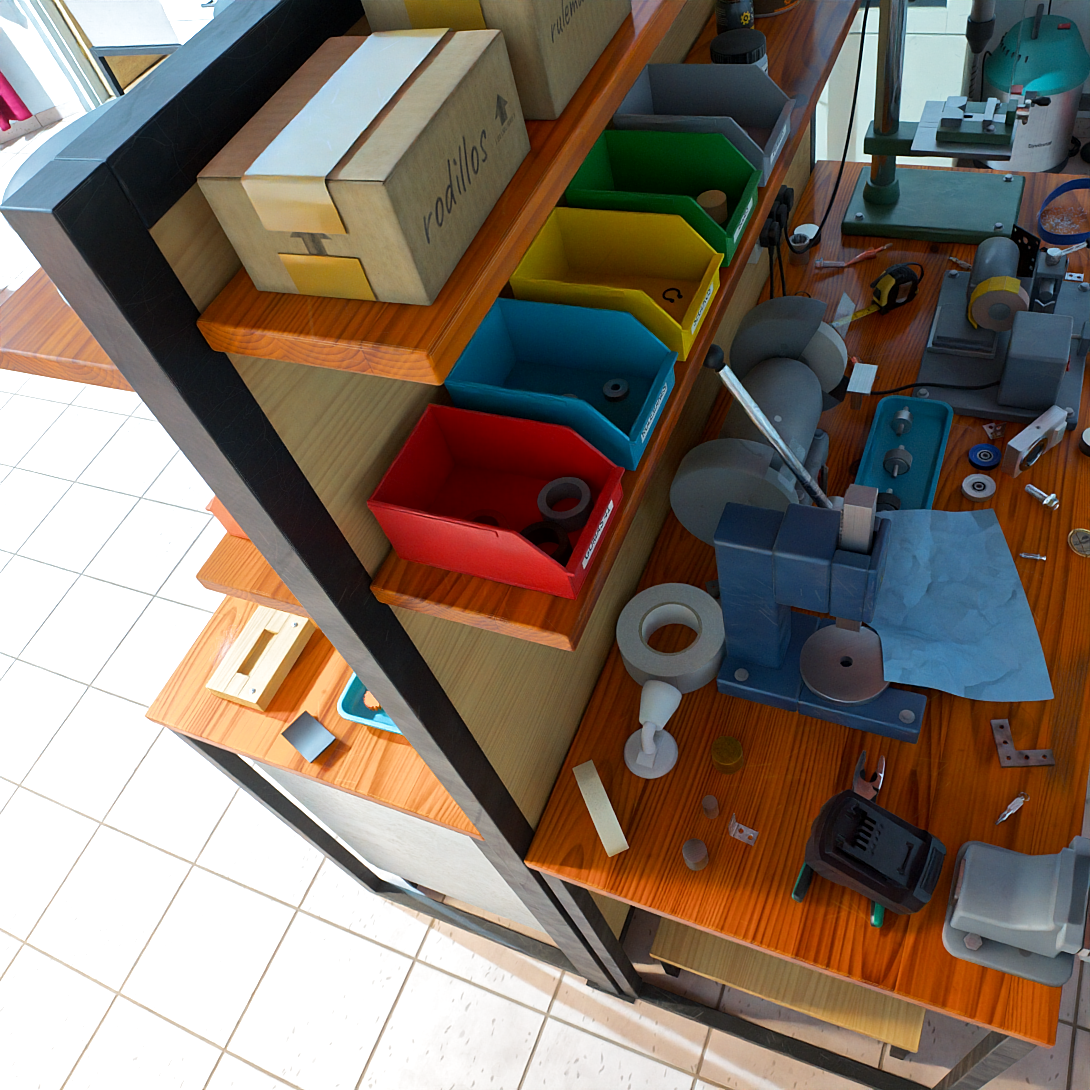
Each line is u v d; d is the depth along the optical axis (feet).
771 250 4.845
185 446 1.800
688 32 3.556
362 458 2.177
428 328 1.477
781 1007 5.530
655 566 4.394
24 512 9.589
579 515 2.203
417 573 2.273
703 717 3.883
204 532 8.888
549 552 2.216
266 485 1.886
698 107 3.151
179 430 1.754
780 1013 5.511
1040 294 4.594
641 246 2.681
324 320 1.544
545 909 4.317
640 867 3.563
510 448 2.299
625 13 1.980
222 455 1.770
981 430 4.503
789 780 3.654
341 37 1.669
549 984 5.861
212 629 4.473
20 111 14.949
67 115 15.598
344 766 3.887
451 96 1.453
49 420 10.460
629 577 4.251
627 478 2.326
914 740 3.611
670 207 2.647
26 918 6.814
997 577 4.009
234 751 4.091
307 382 1.948
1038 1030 2.988
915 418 4.619
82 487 9.640
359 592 2.264
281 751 3.990
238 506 1.934
